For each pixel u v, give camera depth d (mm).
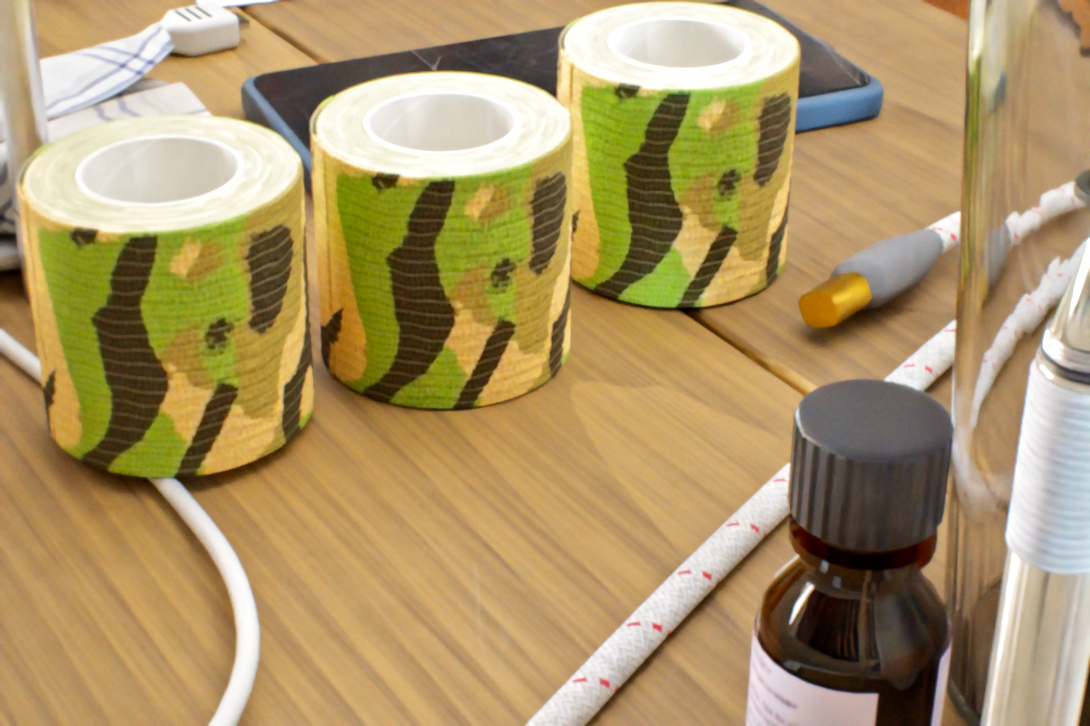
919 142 515
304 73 525
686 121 416
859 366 418
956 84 548
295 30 576
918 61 562
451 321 392
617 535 366
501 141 391
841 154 508
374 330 396
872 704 275
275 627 342
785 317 436
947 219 454
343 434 394
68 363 367
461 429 396
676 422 399
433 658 335
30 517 368
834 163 503
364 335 398
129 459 371
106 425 369
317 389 408
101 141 380
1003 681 194
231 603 347
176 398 365
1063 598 187
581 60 425
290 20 583
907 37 577
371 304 394
